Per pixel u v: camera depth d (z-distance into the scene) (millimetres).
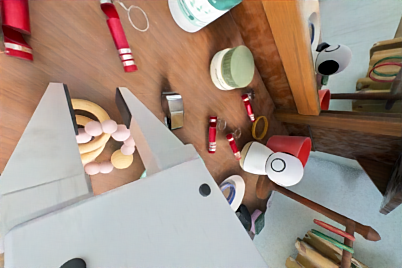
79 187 56
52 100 79
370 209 484
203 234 55
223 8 158
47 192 51
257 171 339
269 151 335
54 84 86
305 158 427
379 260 425
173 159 86
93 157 153
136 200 51
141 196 53
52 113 74
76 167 63
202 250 51
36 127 66
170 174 65
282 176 285
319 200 576
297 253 539
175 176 65
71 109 81
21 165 55
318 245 481
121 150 169
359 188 525
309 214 574
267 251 596
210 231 57
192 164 74
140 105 109
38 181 54
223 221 62
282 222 614
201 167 76
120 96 107
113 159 170
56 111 75
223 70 230
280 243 584
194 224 56
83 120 154
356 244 466
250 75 249
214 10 161
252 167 340
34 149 60
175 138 103
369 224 470
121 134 155
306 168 661
